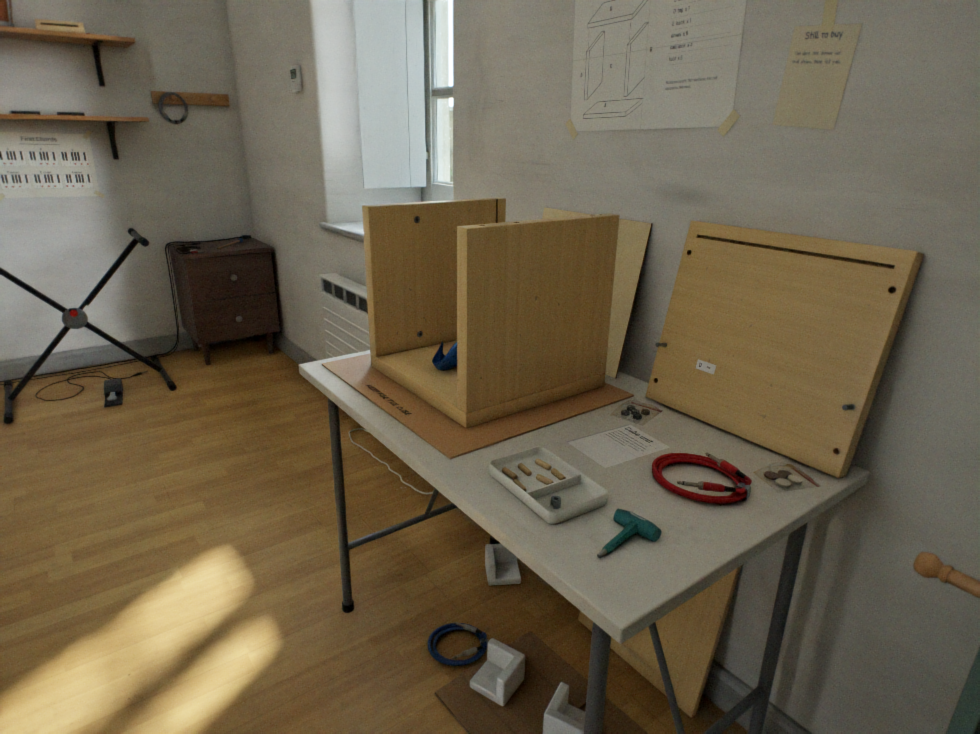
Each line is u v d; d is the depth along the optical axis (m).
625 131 1.299
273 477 2.285
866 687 1.111
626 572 0.763
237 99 3.381
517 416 1.170
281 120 2.906
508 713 1.358
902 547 1.012
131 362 3.383
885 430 0.998
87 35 2.723
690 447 1.073
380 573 1.796
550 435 1.108
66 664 1.476
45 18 2.819
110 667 1.470
